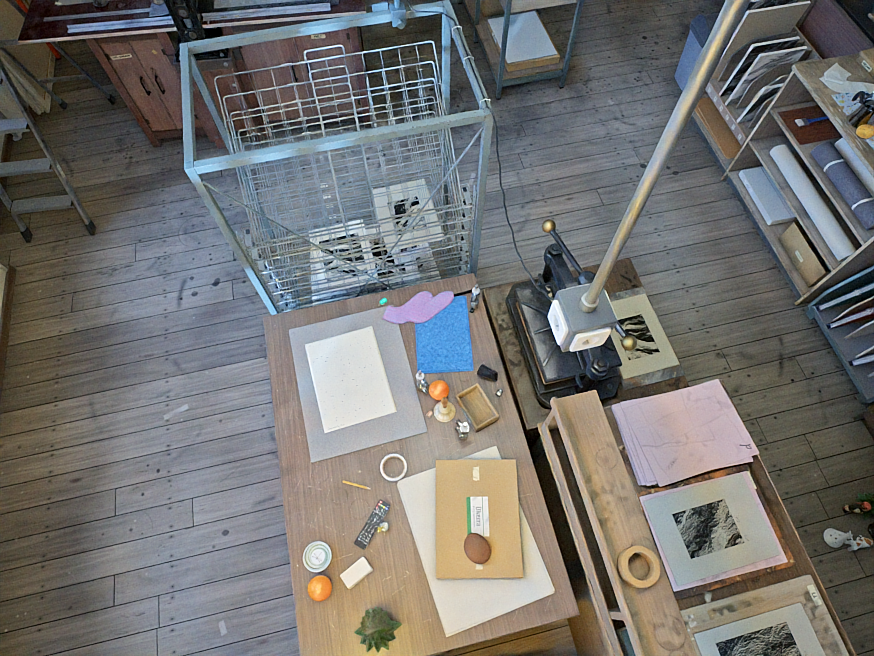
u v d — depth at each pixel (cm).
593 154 385.2
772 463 290.1
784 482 285.8
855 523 276.5
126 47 324.0
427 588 184.5
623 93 411.0
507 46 401.7
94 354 321.9
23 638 257.9
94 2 318.0
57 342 325.6
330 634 178.8
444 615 180.2
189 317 332.0
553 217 361.6
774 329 324.4
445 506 192.8
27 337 327.2
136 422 303.6
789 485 285.1
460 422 197.3
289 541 191.5
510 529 189.3
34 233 360.6
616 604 181.8
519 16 416.4
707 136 379.5
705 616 178.8
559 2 353.4
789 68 331.8
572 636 241.3
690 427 204.2
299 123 388.6
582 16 450.3
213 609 262.8
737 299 333.5
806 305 331.6
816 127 311.2
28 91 390.9
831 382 309.6
